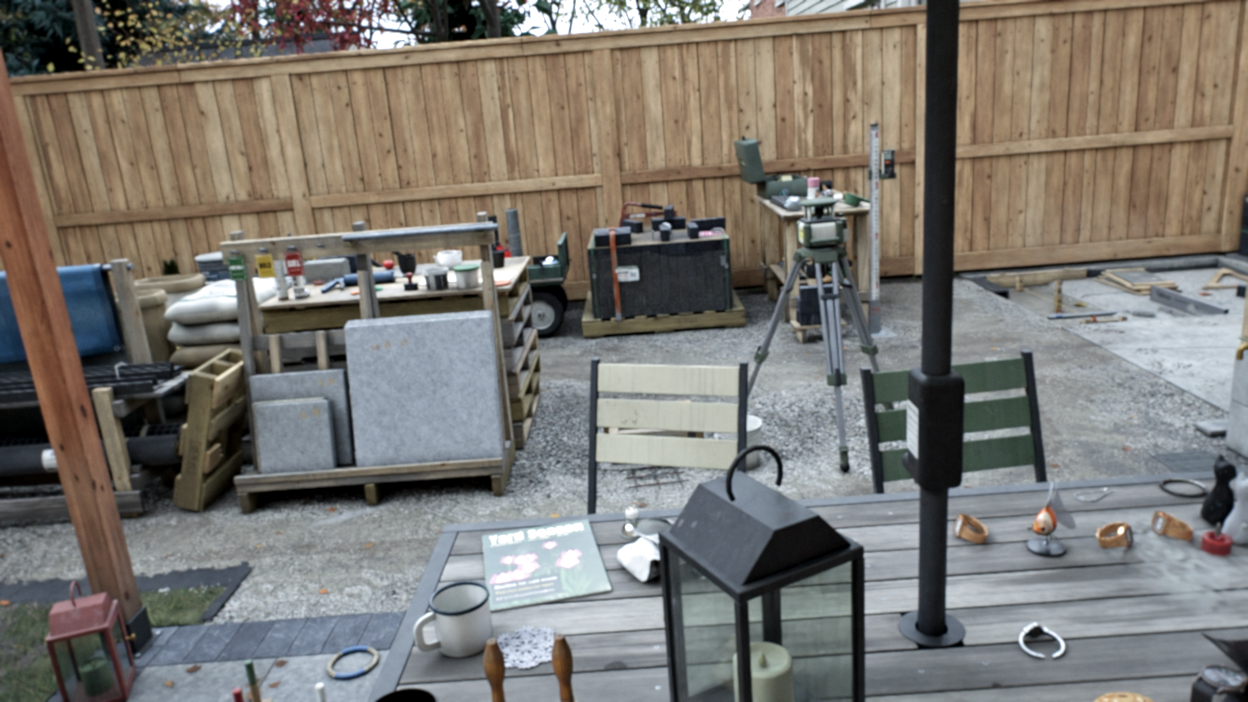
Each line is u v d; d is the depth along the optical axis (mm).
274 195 6800
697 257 5844
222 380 3551
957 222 6878
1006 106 6645
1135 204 6845
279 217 6845
